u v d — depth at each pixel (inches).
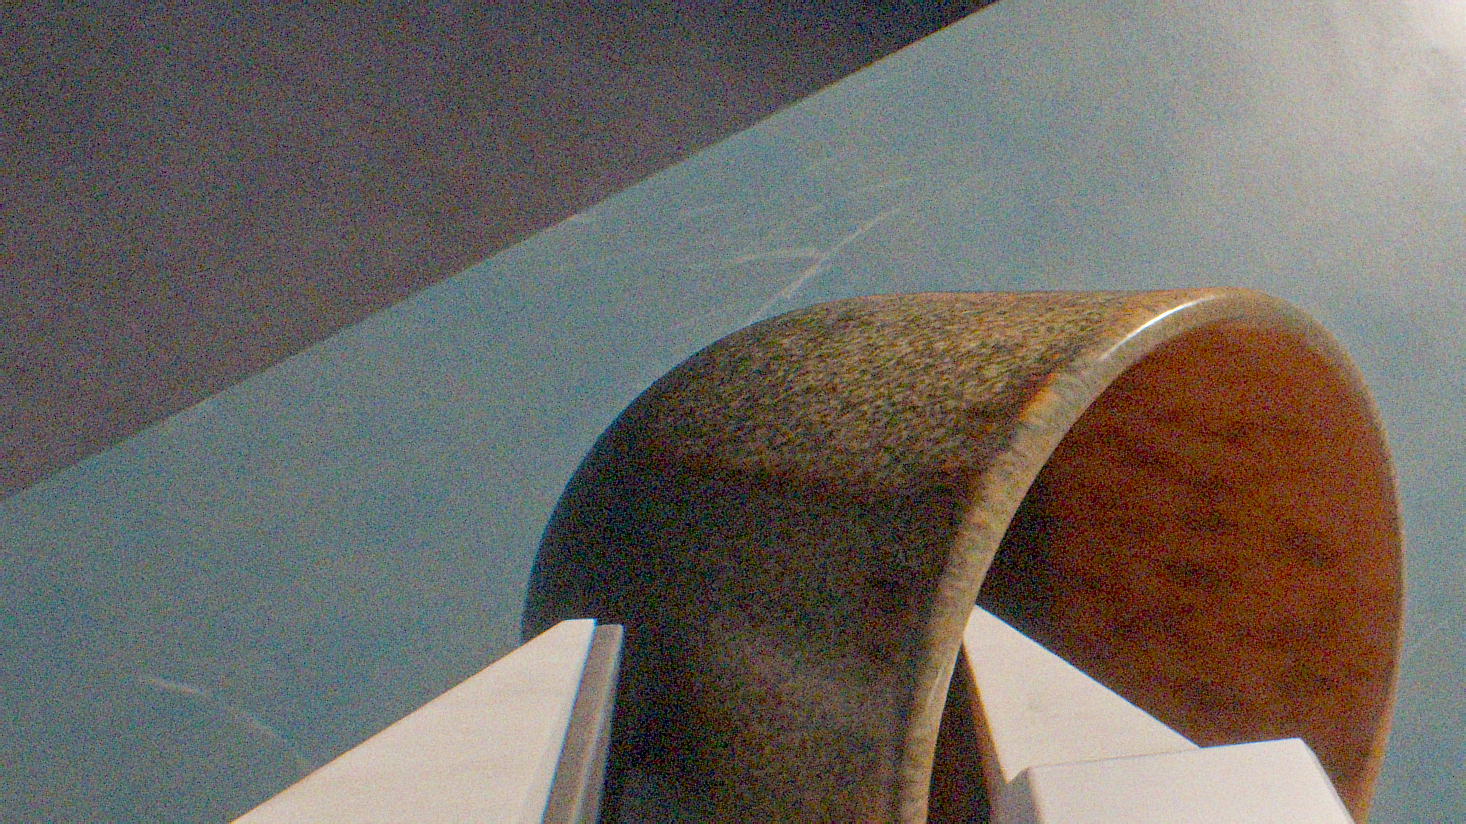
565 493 4.37
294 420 8.00
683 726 3.43
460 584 8.39
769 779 3.17
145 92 37.05
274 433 7.95
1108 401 5.78
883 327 4.13
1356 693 5.65
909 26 47.47
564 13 42.16
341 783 2.48
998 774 2.96
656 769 3.53
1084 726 3.18
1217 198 11.07
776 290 9.36
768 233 9.34
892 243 9.76
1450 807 12.04
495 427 8.50
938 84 9.96
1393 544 5.48
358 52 39.48
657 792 3.55
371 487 8.17
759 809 3.20
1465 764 12.14
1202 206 11.00
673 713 3.46
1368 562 5.58
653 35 43.39
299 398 8.01
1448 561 12.11
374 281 39.51
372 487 8.18
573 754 2.90
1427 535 12.01
